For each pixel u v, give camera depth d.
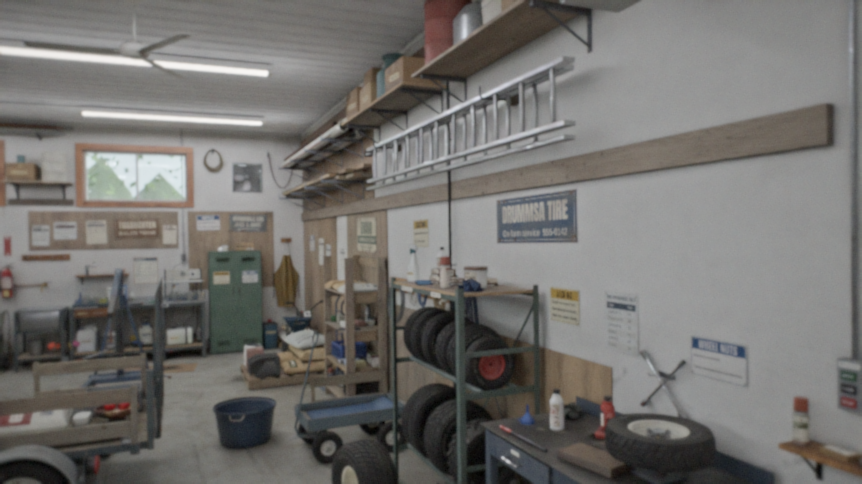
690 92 2.590
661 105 2.745
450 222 4.756
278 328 10.342
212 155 9.917
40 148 8.982
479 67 4.275
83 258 9.206
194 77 6.707
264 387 7.348
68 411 4.455
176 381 7.728
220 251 9.532
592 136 3.201
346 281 6.132
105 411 4.436
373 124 6.383
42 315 8.508
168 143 9.659
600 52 3.129
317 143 7.284
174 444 5.349
